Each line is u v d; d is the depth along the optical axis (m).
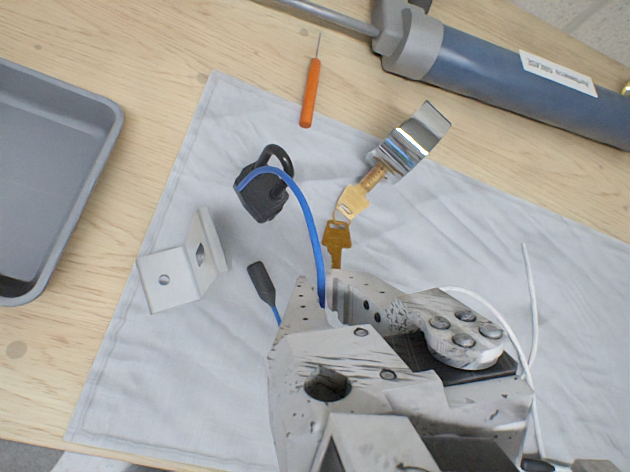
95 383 0.279
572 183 0.509
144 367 0.292
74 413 0.270
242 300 0.330
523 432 0.114
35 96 0.312
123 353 0.290
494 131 0.491
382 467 0.084
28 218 0.295
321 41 0.444
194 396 0.297
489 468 0.096
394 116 0.446
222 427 0.297
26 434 0.260
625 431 0.416
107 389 0.281
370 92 0.445
